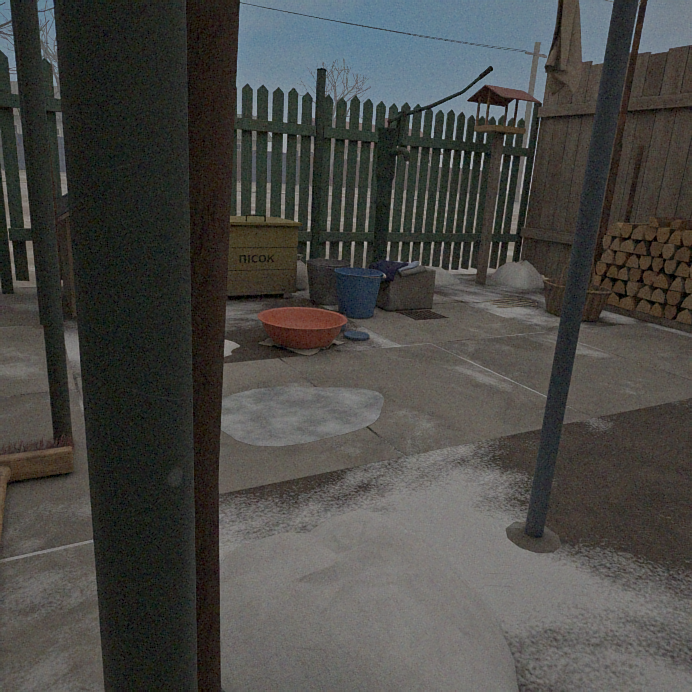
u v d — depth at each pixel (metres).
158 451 0.255
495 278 4.888
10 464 1.419
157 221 0.229
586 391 2.364
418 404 2.117
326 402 2.069
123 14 0.204
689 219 3.854
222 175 0.337
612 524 1.432
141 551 0.266
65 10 0.206
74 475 1.497
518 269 4.746
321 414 1.963
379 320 3.324
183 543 0.279
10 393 1.987
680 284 3.501
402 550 1.123
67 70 0.213
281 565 1.084
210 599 0.418
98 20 0.203
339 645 0.907
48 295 1.486
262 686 0.880
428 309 3.688
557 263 4.849
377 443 1.785
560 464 1.726
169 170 0.227
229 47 0.319
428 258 4.813
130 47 0.207
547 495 1.309
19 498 1.381
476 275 4.747
